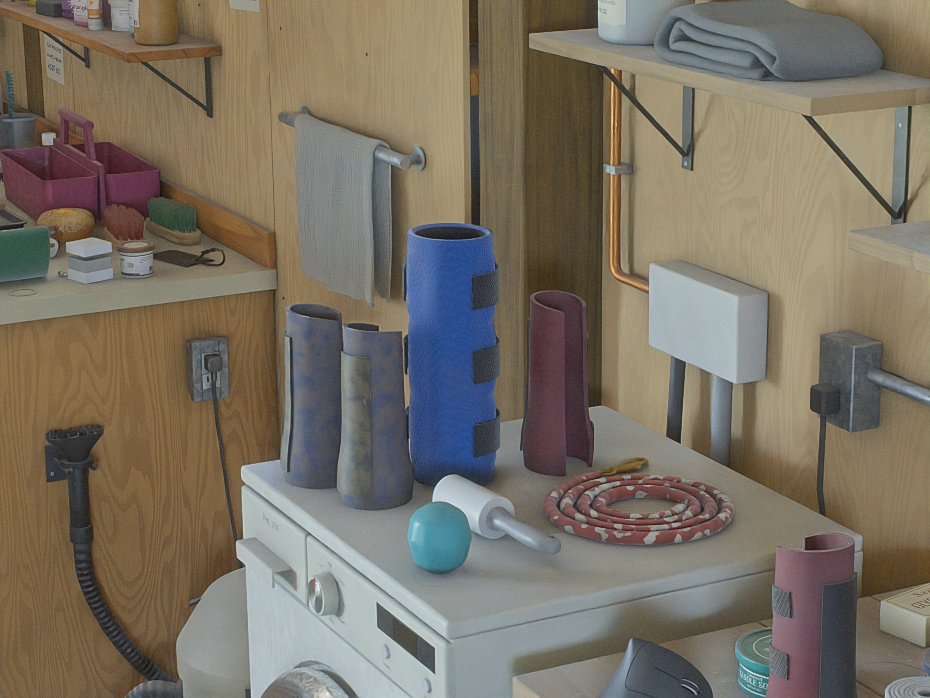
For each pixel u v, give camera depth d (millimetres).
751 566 2500
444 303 2665
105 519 4063
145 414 4050
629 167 3120
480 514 2548
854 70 2514
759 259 2868
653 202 3086
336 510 2669
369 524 2621
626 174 3141
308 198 3760
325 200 3699
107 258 4005
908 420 2630
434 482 2737
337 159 3629
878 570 2726
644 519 2593
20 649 4047
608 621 2425
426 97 3417
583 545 2545
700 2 2911
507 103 3177
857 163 2652
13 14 4757
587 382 2794
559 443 2771
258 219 4136
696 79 2580
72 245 3990
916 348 2598
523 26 3108
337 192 3641
